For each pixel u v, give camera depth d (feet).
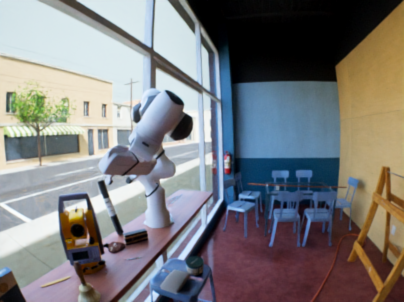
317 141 12.264
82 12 2.389
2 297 1.019
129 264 2.312
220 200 13.459
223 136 13.356
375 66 6.322
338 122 11.619
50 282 1.654
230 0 9.552
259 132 13.513
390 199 4.950
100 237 2.136
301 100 12.329
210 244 8.828
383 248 5.628
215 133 13.516
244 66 13.301
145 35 4.599
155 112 1.602
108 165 1.539
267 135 13.358
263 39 12.598
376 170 7.014
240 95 13.645
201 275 3.412
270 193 8.943
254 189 14.018
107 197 3.146
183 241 8.378
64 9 2.151
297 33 11.733
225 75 12.855
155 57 4.859
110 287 1.809
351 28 7.686
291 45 12.020
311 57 11.680
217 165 13.694
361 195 8.393
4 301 1.023
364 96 7.828
